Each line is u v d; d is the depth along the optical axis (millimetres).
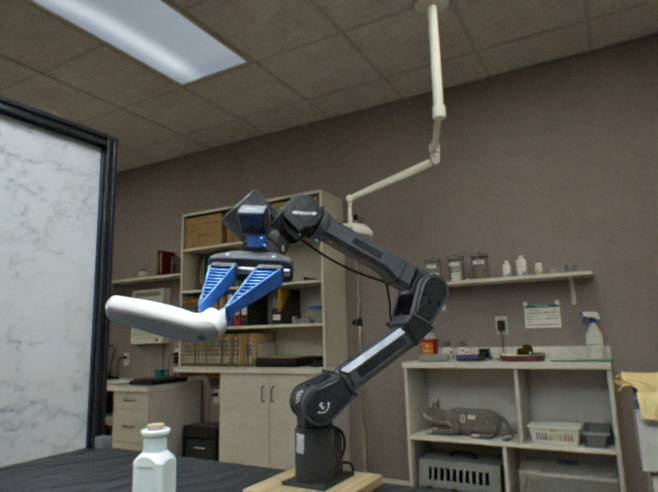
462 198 3413
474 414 2907
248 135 4320
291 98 3666
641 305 2836
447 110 3551
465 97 3501
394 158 3699
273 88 3509
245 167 4375
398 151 3691
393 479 3375
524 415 2807
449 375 3270
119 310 621
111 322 4931
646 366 2786
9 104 1121
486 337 3215
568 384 2935
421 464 2965
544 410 2976
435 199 3505
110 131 4158
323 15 2715
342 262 3743
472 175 3402
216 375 4173
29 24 2726
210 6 2622
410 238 3554
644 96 2970
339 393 819
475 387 3182
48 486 897
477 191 3371
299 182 4079
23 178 1153
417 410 3129
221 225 3994
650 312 2811
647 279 2839
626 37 3010
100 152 1336
